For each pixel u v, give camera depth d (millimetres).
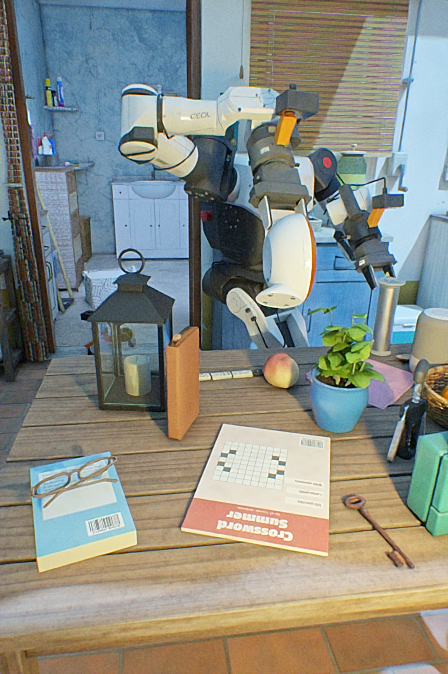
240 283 1510
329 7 2474
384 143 2742
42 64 4904
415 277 3157
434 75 2706
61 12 4909
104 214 5702
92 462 746
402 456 875
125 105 988
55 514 695
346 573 639
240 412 1020
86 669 1250
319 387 923
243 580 626
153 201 5402
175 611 583
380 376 896
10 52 2473
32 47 4508
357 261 1276
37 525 674
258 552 669
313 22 2491
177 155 1110
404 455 872
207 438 928
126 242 5530
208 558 658
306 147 2693
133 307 946
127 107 983
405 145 2829
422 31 2613
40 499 723
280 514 730
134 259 5663
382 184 2897
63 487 741
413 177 2907
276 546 678
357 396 906
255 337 1485
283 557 662
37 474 777
